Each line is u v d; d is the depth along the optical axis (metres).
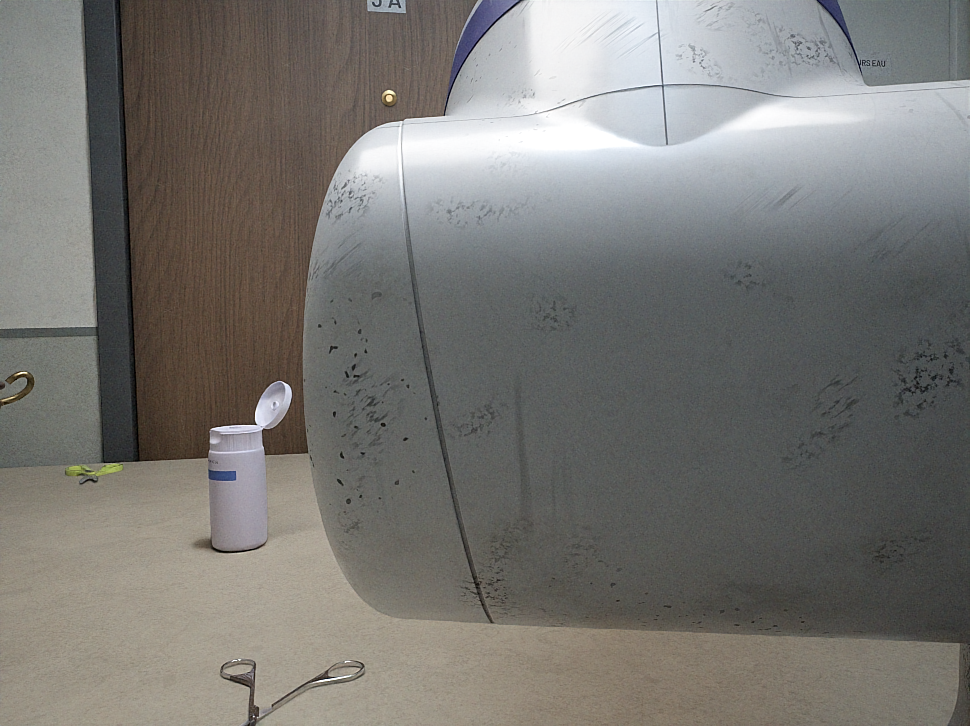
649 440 0.167
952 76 1.624
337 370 0.177
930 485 0.160
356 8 1.412
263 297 1.401
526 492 0.175
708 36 0.210
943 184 0.165
